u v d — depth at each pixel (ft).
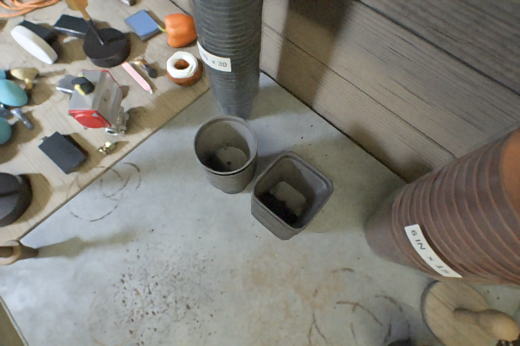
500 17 0.915
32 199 1.868
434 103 1.315
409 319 1.562
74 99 1.633
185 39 2.272
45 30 2.369
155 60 2.329
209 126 1.411
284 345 1.521
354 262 1.684
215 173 1.375
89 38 2.295
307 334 1.540
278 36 1.818
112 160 1.973
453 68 1.139
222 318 1.577
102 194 1.875
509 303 1.586
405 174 1.837
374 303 1.595
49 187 1.900
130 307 1.605
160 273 1.675
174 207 1.833
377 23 1.248
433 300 1.545
